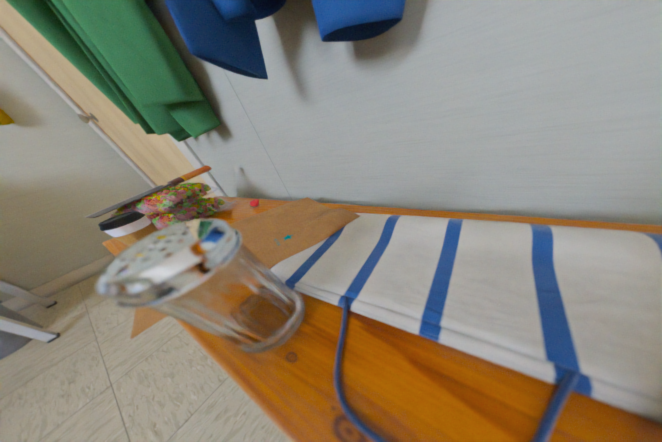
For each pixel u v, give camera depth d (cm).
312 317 19.9
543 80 23.0
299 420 13.2
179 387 54.8
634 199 26.0
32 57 91.5
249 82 42.8
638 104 21.0
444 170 35.3
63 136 108.3
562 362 12.4
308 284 22.9
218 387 52.7
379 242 27.0
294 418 13.3
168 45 39.8
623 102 21.3
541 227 21.2
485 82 25.4
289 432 12.8
